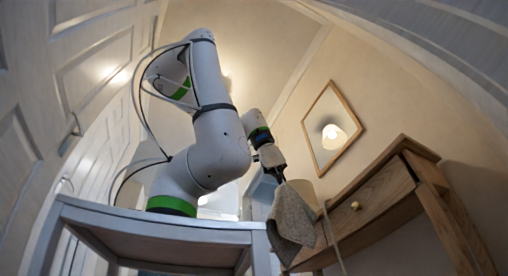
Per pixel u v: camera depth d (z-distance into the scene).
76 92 0.494
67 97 0.446
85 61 0.498
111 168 1.378
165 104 1.984
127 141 1.695
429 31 0.146
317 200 1.169
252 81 2.018
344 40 1.458
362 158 1.035
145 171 2.635
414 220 0.685
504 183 0.420
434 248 0.573
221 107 0.456
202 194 0.463
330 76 1.518
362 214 0.591
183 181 0.430
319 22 1.677
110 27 0.584
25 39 0.187
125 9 0.642
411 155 0.522
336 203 0.691
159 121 2.114
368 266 0.796
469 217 0.461
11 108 0.198
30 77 0.247
